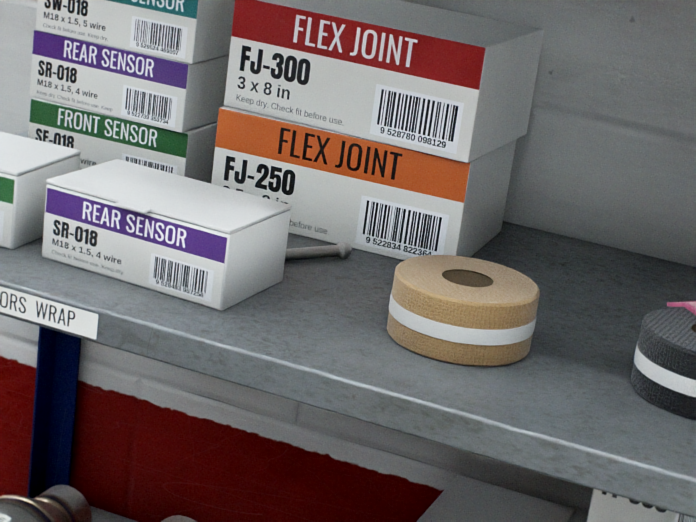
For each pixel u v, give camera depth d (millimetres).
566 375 1139
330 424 1668
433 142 1311
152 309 1155
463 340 1122
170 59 1403
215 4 1409
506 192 1466
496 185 1419
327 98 1343
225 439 1725
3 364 1820
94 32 1425
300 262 1309
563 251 1447
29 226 1257
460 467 1620
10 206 1230
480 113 1301
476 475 1615
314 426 1677
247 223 1174
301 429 1684
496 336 1126
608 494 1357
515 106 1389
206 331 1126
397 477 1652
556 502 1587
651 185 1469
